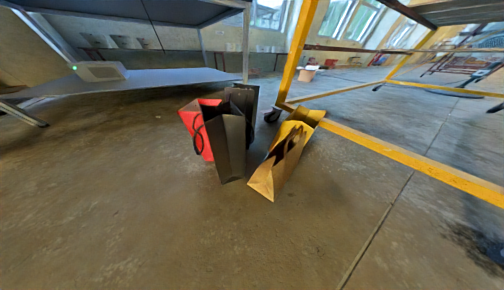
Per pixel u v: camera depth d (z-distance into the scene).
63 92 0.704
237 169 0.379
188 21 1.330
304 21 0.422
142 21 1.319
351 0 3.080
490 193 0.268
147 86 0.861
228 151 0.302
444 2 0.598
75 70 0.859
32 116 0.677
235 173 0.402
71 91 0.723
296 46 0.482
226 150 0.293
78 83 0.891
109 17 1.197
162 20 1.315
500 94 1.005
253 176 0.354
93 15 1.146
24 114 0.645
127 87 0.826
